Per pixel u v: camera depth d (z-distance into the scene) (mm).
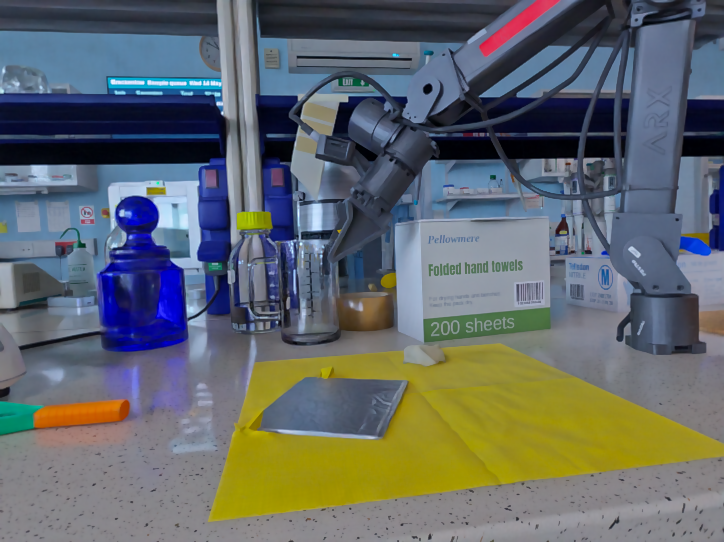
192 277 3457
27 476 259
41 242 3232
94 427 330
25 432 326
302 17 997
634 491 219
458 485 229
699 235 1317
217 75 3405
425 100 556
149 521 211
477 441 278
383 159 587
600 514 204
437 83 547
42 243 3234
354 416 319
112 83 3236
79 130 797
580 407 327
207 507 220
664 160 453
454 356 488
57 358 564
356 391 374
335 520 205
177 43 3350
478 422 307
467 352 503
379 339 597
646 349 473
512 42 513
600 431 285
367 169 601
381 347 550
